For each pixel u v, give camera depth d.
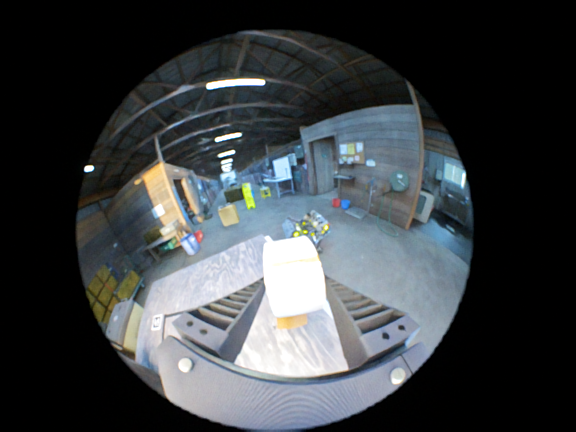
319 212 2.718
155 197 1.917
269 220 2.881
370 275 0.997
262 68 1.026
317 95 2.150
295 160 4.026
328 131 2.092
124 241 1.532
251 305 0.067
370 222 1.871
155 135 1.125
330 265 1.337
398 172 0.994
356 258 1.289
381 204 1.718
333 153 3.740
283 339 0.245
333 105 2.499
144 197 1.695
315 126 2.327
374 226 1.728
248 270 0.541
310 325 0.269
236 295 0.074
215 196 10.061
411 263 0.778
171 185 2.145
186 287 0.473
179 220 2.571
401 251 1.023
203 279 0.521
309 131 2.634
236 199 5.819
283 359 0.186
